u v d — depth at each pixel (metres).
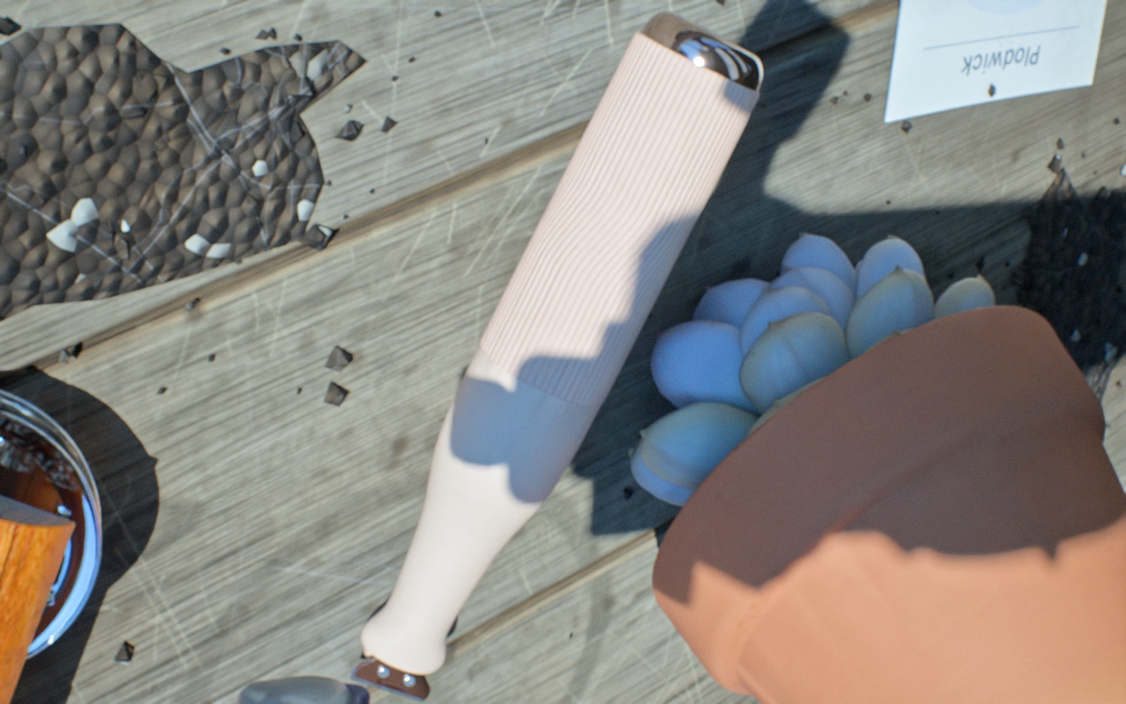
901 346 0.339
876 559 0.329
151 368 0.315
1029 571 0.323
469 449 0.346
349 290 0.336
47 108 0.276
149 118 0.289
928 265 0.446
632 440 0.403
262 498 0.344
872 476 0.328
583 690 0.433
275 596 0.356
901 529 0.328
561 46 0.342
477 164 0.342
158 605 0.338
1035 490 0.331
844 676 0.333
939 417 0.331
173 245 0.303
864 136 0.409
